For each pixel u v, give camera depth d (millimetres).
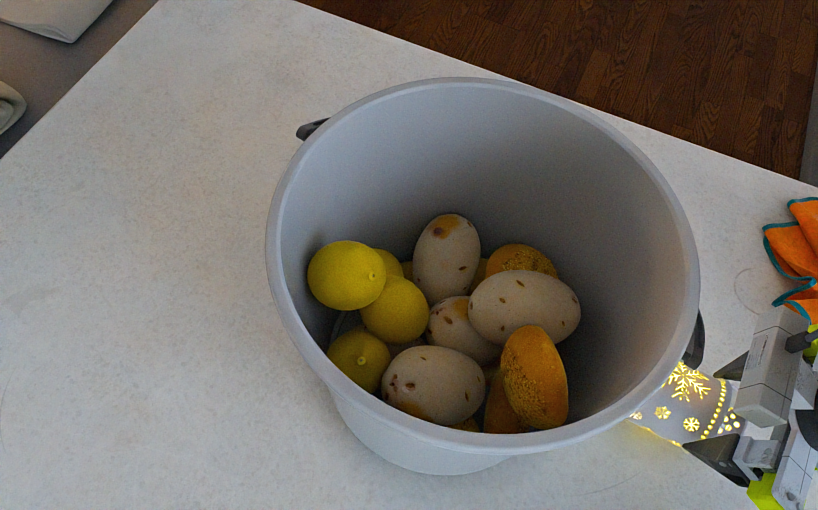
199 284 647
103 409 579
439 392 471
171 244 668
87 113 746
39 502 538
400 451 479
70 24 1100
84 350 605
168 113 754
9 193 685
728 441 500
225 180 713
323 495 556
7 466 550
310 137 441
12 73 1066
